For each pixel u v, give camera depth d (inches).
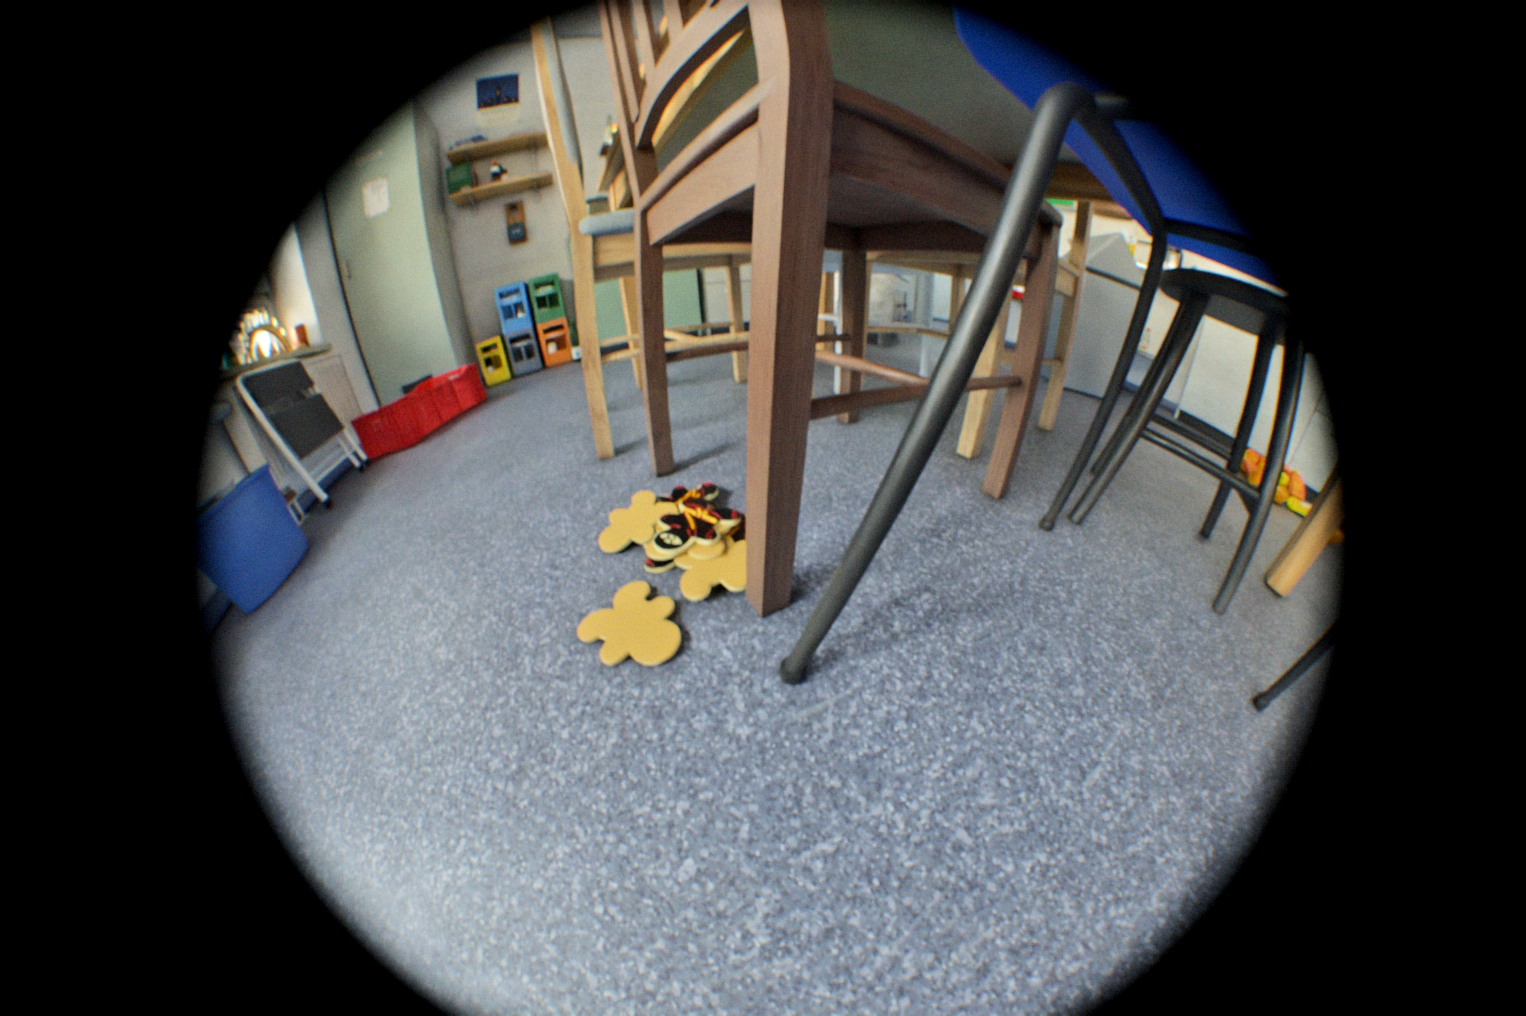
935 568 16.28
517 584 16.10
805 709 11.22
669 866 7.26
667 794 8.97
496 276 64.83
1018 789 8.15
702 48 4.57
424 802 7.22
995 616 13.74
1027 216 3.60
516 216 57.32
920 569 16.27
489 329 72.07
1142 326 8.29
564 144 12.16
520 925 5.09
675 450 27.75
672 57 5.23
